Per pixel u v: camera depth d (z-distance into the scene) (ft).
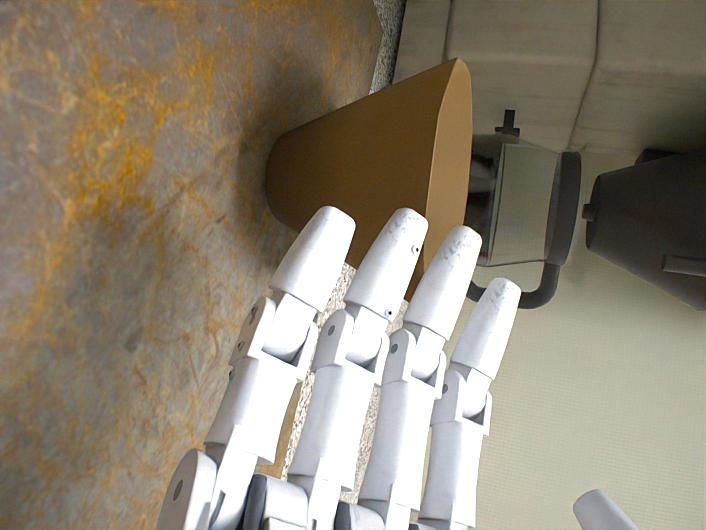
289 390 0.310
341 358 0.343
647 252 1.142
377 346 0.367
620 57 1.048
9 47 0.329
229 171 0.637
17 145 0.351
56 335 0.413
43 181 0.379
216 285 0.647
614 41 1.054
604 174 1.247
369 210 0.571
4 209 0.349
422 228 0.392
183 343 0.595
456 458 0.374
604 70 1.086
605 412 1.894
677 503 1.704
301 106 0.804
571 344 2.011
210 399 0.670
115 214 0.462
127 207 0.475
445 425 0.394
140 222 0.496
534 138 1.586
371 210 0.569
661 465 1.765
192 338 0.612
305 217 0.678
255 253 0.734
